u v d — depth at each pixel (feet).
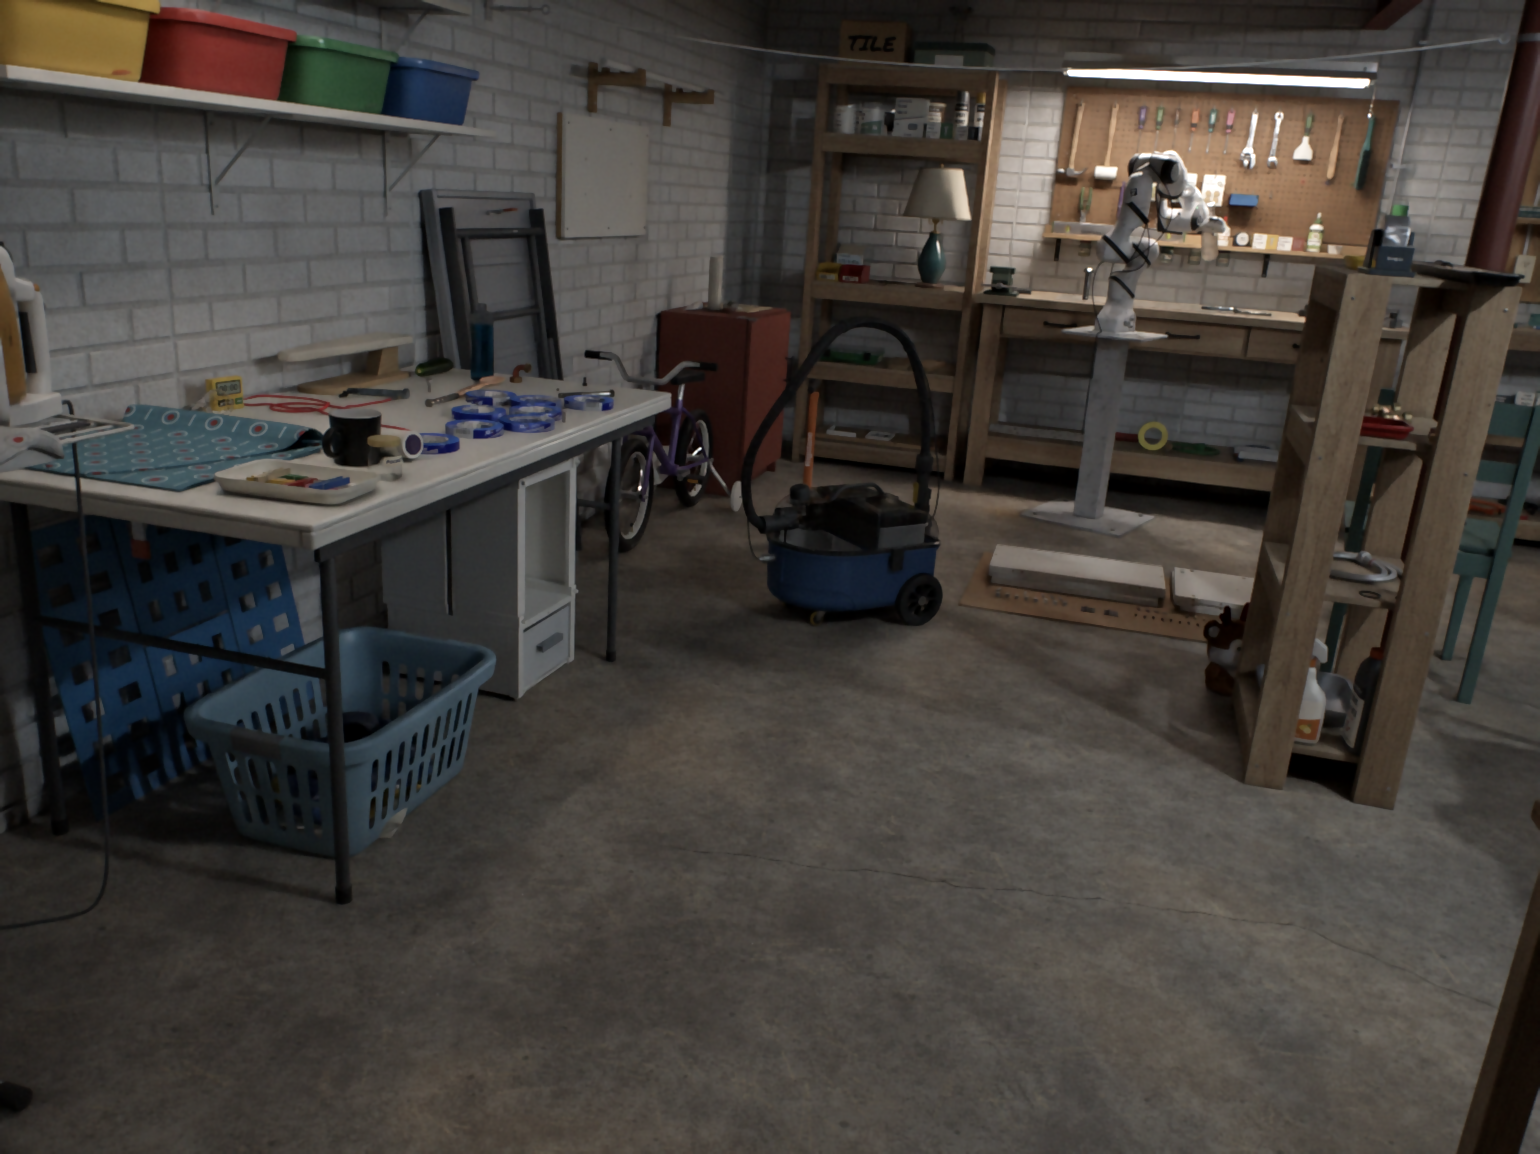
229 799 7.669
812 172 18.476
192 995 6.307
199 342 8.641
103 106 7.567
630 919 7.213
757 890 7.601
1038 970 6.992
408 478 7.084
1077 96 18.515
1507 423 10.677
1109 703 10.886
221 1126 5.469
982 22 18.676
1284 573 9.046
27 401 5.507
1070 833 8.560
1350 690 10.263
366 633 8.989
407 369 10.907
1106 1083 6.119
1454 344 10.015
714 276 17.105
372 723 8.291
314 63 8.230
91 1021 6.070
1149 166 15.919
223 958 6.614
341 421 7.163
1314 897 7.953
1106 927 7.460
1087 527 16.778
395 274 10.801
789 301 20.739
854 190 19.911
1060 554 14.745
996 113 18.645
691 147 17.244
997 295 17.908
